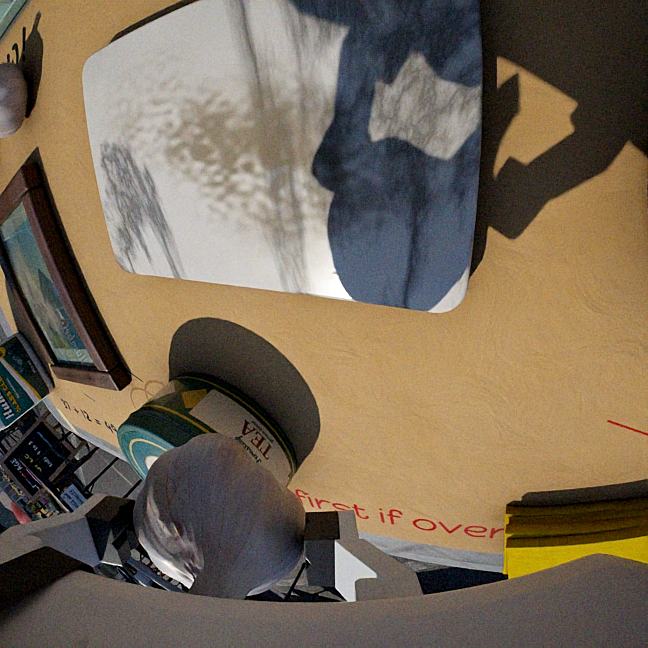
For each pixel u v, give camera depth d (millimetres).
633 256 105
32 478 1960
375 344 171
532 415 155
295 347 192
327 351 185
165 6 120
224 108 124
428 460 197
